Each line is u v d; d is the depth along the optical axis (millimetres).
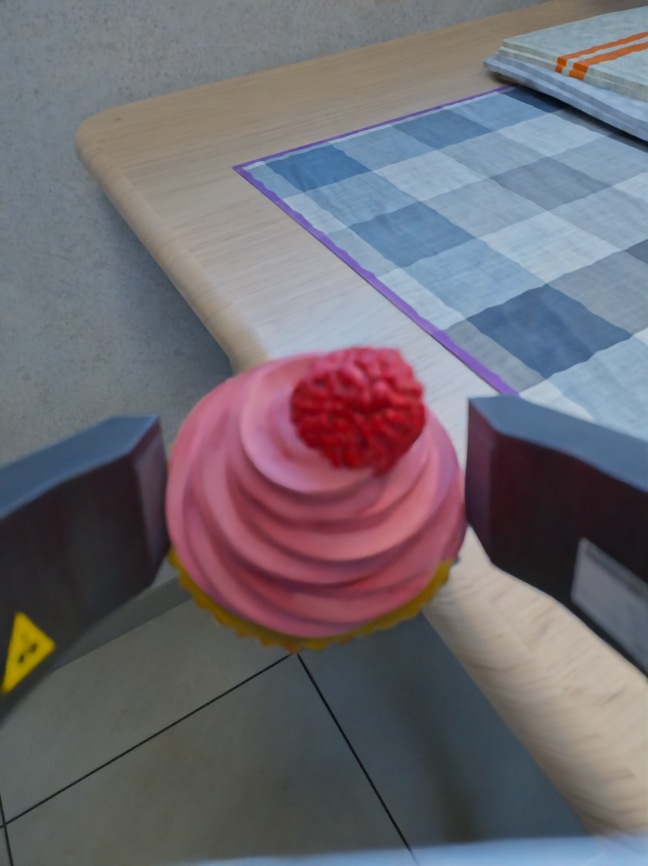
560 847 745
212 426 105
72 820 789
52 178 488
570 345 244
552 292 270
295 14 505
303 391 85
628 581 75
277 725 857
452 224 314
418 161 367
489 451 98
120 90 473
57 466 88
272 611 102
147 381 670
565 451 84
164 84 487
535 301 266
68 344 591
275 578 101
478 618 171
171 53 475
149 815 789
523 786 791
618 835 140
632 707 151
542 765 157
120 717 874
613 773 143
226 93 467
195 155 391
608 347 242
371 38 552
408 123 407
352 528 93
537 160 360
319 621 103
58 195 499
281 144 396
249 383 100
